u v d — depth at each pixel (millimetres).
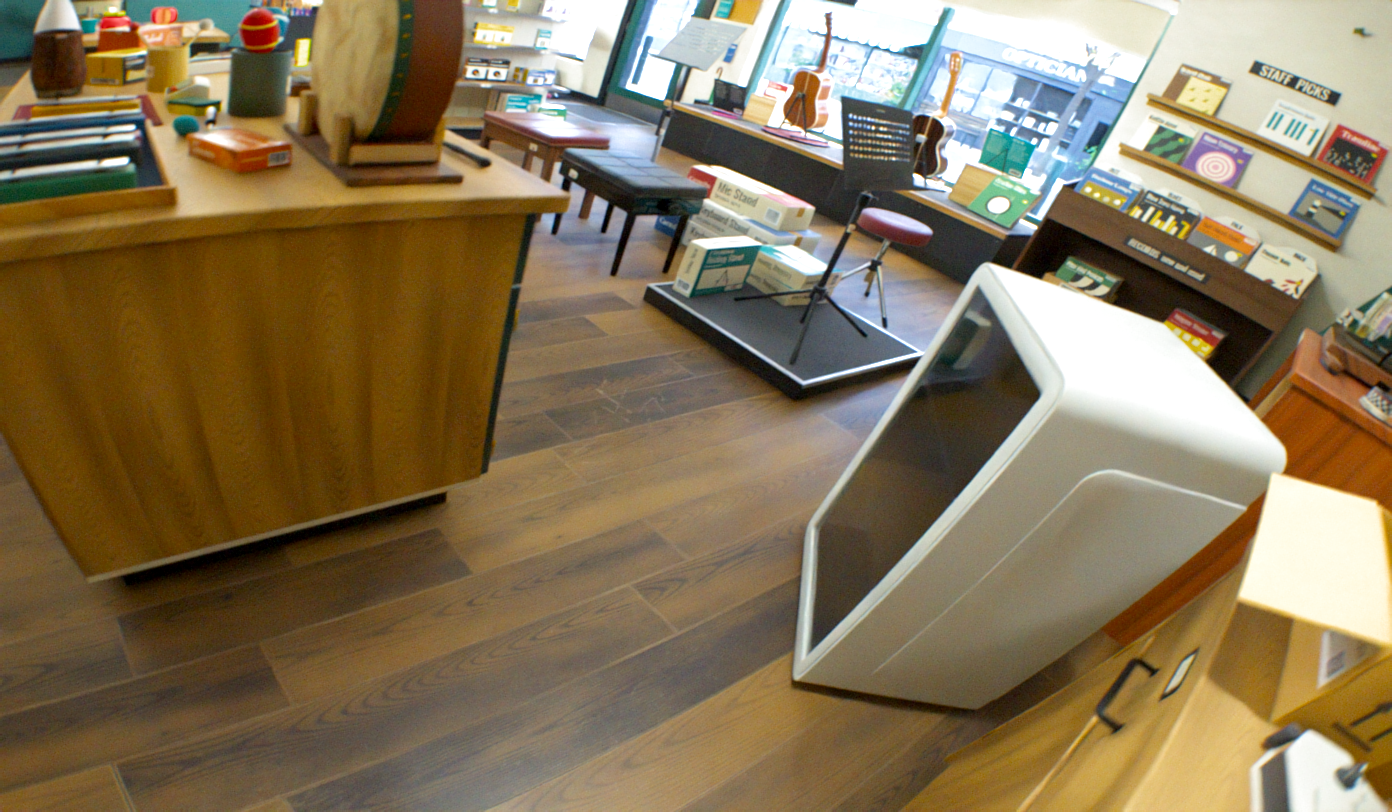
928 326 3076
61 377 689
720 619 1341
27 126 717
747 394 2142
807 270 2590
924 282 3676
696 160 5080
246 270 777
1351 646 396
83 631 903
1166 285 3520
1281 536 505
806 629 1295
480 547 1355
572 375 2000
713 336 2355
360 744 916
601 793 951
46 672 810
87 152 668
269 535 1122
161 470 884
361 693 997
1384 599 393
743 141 4655
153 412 817
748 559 1512
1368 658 361
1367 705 352
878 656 1106
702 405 2025
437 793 880
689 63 2987
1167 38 3010
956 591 965
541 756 986
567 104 6309
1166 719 428
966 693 1155
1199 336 3210
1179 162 3255
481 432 1294
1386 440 978
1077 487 799
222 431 917
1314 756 340
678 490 1666
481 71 3987
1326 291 2875
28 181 554
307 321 890
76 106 861
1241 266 2975
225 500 1004
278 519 1111
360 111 811
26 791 631
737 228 2970
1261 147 2880
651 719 1099
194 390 841
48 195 576
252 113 1061
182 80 1184
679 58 3127
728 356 2332
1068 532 851
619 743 1042
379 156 866
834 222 4353
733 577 1453
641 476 1679
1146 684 604
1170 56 3044
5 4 4350
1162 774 358
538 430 1738
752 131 4556
